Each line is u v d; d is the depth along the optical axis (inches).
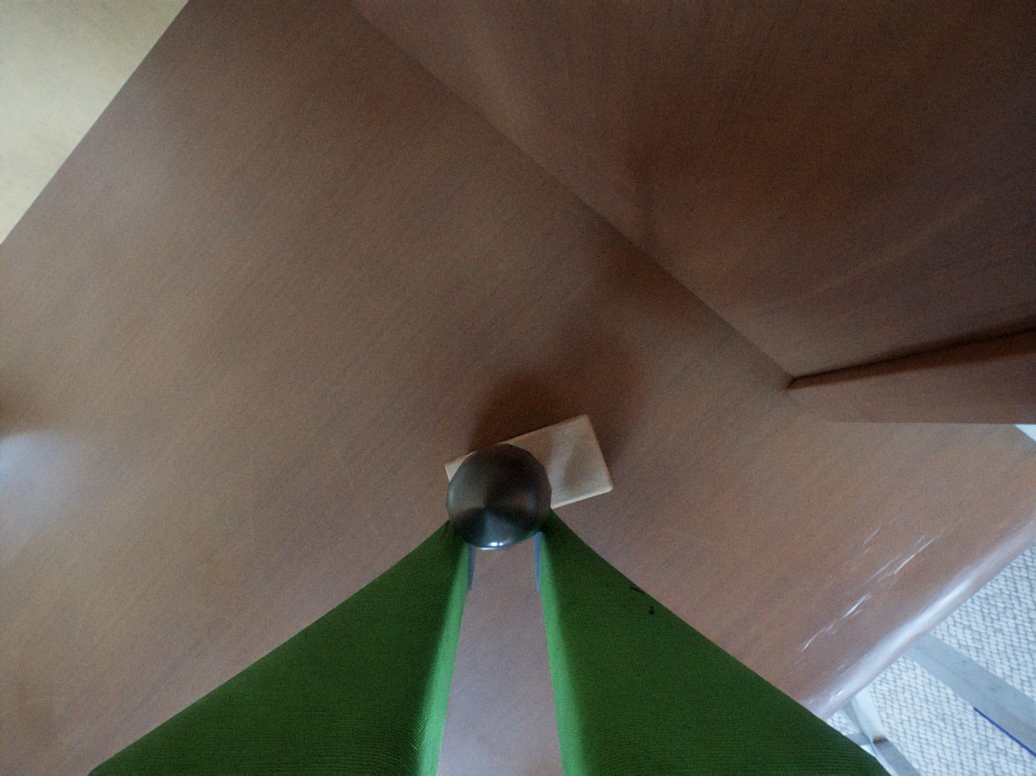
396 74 7.46
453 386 6.86
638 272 6.40
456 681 6.54
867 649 5.49
